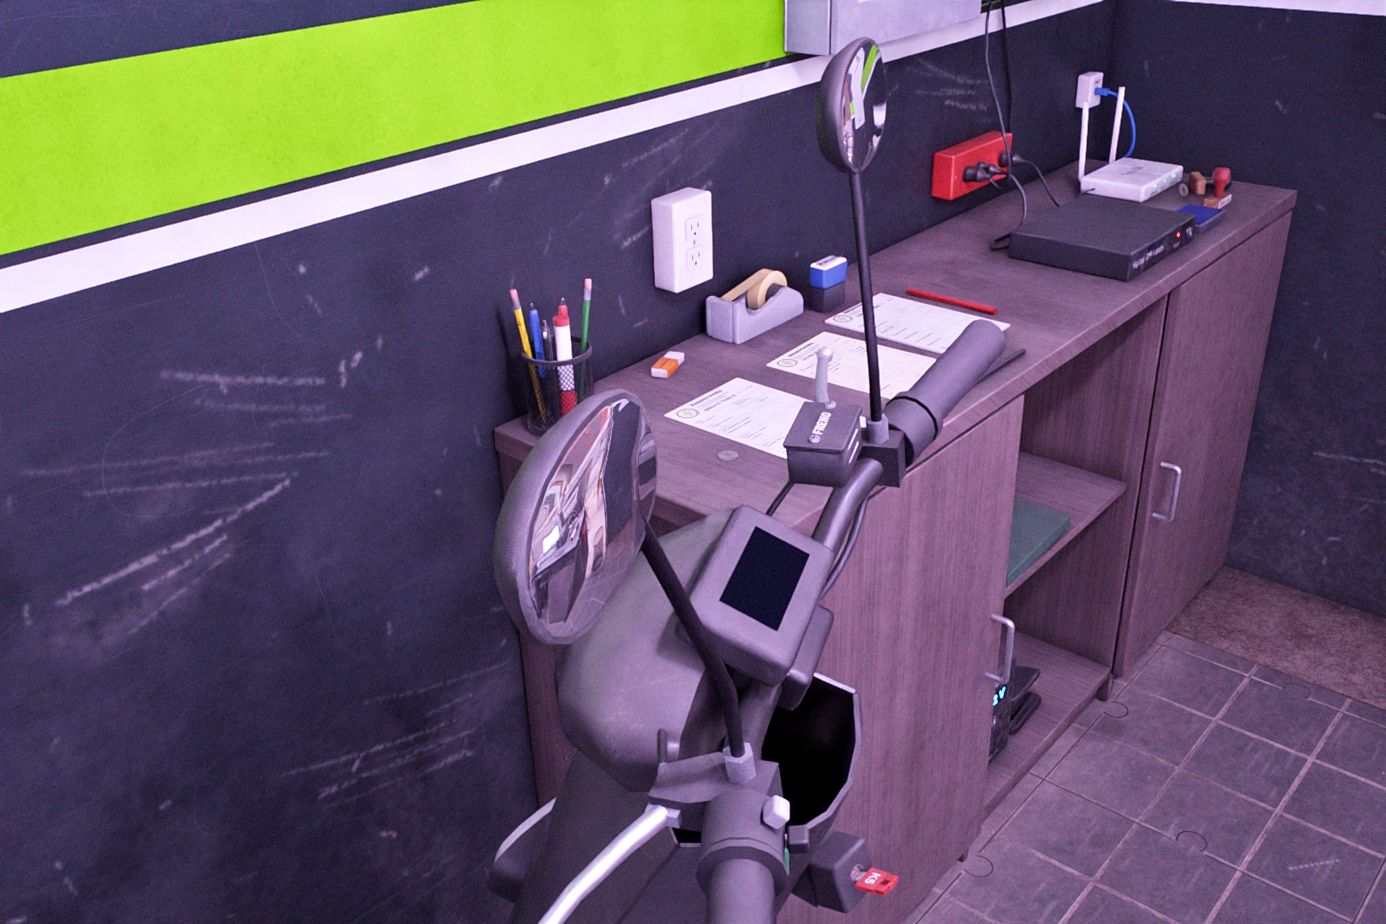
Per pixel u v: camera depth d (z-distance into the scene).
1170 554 2.346
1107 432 2.159
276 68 1.178
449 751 1.622
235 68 1.148
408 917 1.652
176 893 1.357
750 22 1.669
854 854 0.985
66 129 1.051
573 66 1.455
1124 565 2.234
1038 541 1.967
